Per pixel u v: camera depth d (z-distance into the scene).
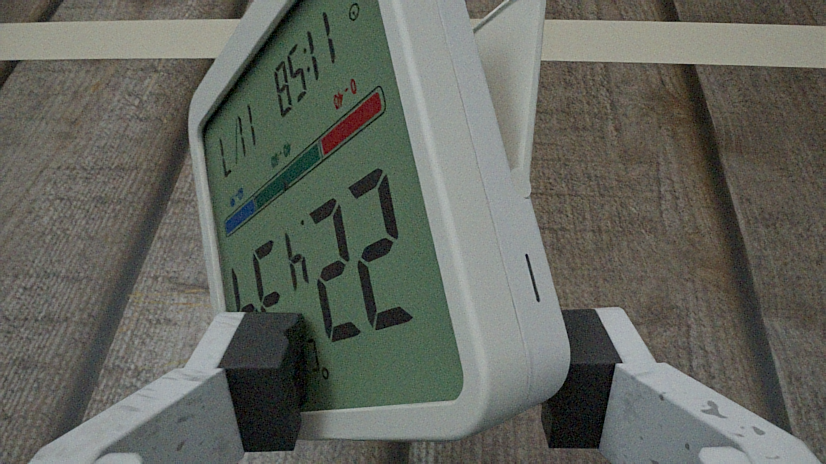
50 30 0.350
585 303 0.227
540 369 0.067
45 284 0.245
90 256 0.252
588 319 0.087
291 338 0.088
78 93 0.315
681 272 0.233
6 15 0.364
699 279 0.230
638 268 0.235
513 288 0.067
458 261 0.063
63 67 0.329
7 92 0.319
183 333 0.229
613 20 0.326
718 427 0.063
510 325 0.065
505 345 0.063
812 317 0.218
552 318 0.071
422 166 0.066
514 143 0.084
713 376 0.208
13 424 0.210
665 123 0.279
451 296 0.063
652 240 0.242
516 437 0.200
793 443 0.061
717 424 0.064
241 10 0.350
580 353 0.079
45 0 0.371
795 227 0.242
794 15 0.322
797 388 0.203
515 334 0.065
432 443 0.200
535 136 0.278
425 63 0.069
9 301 0.241
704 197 0.253
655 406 0.071
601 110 0.286
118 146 0.290
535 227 0.075
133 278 0.244
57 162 0.286
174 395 0.071
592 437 0.084
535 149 0.274
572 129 0.280
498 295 0.065
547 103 0.291
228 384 0.079
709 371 0.209
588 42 0.316
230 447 0.081
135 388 0.216
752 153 0.266
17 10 0.366
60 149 0.291
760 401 0.202
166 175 0.277
